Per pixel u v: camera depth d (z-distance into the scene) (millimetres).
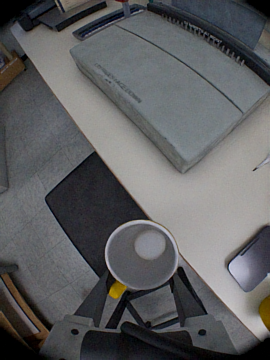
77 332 89
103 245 1209
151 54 326
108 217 1247
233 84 293
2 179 1347
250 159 353
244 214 332
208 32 305
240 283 288
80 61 357
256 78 292
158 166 372
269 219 321
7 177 1432
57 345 72
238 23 235
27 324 925
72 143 1412
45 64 492
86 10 518
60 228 1278
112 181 1296
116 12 508
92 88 434
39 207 1331
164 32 343
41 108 1545
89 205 1278
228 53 312
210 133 276
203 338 83
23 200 1362
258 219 325
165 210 352
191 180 359
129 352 66
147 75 313
